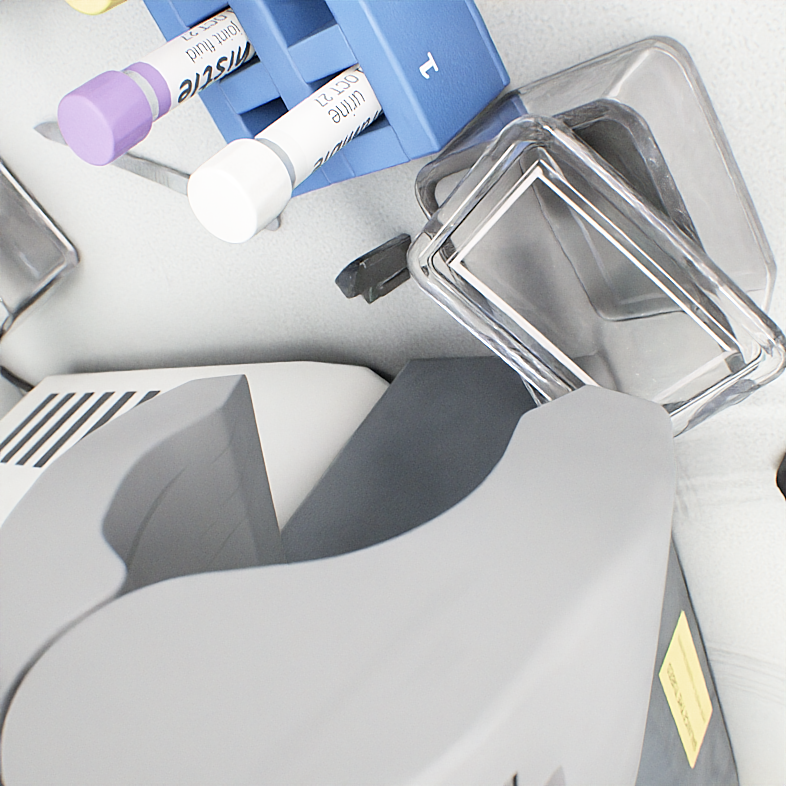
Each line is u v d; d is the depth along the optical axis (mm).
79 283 455
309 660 84
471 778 74
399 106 210
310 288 359
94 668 84
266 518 178
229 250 369
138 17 298
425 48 211
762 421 286
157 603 93
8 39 343
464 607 89
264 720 77
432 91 213
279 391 348
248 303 389
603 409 139
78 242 427
